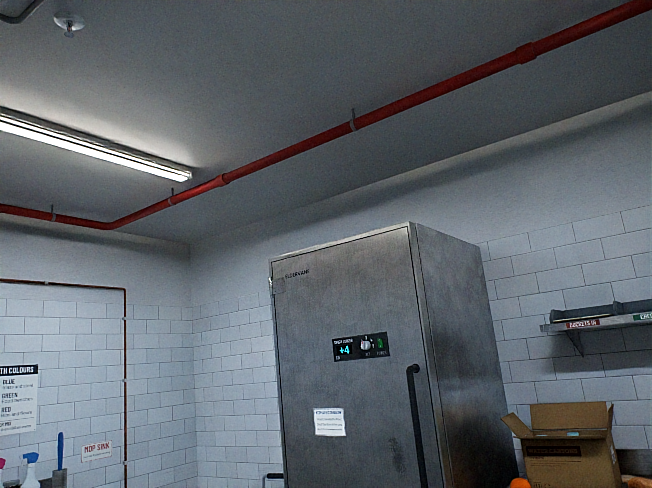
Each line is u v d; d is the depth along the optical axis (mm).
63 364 3017
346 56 1775
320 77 1887
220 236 3789
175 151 2374
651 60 1992
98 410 3126
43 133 1982
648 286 2146
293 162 2630
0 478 2488
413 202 2864
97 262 3333
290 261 2293
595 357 2227
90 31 1528
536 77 2035
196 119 2102
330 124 2259
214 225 3573
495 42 1778
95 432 3082
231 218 3454
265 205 3256
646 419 2088
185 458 3547
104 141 2190
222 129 2208
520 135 2555
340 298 2104
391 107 1996
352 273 2085
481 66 1795
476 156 2678
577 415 2095
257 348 3418
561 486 1886
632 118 2267
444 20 1635
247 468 3329
